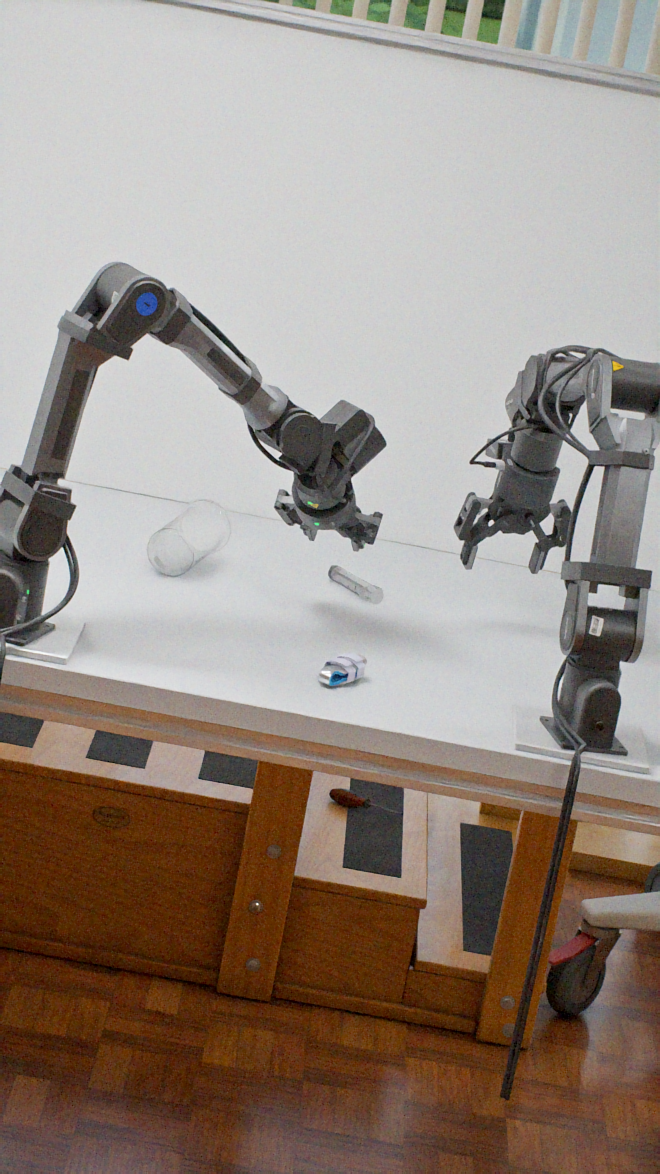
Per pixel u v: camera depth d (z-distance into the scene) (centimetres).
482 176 384.0
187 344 317.1
